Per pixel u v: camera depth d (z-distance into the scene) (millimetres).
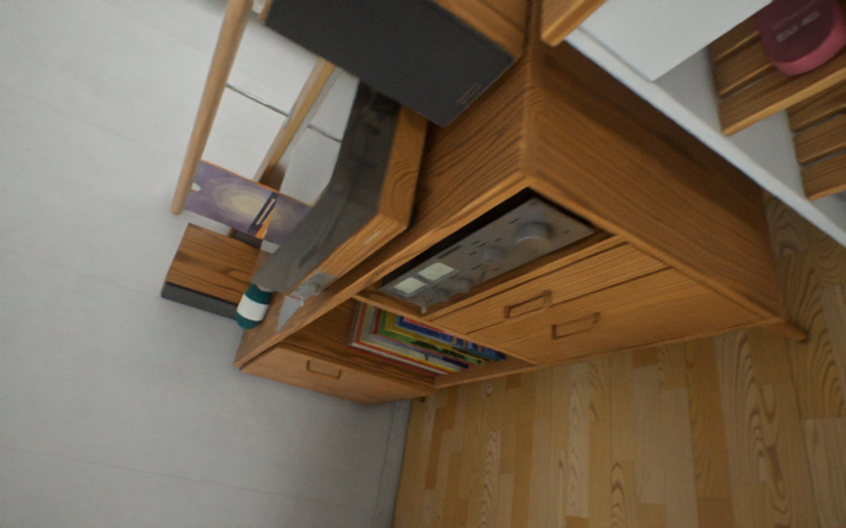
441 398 1867
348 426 1896
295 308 1194
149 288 1687
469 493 1540
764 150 671
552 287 779
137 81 1885
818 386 858
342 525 1774
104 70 1834
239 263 1645
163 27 2008
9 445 1384
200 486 1588
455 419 1742
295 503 1716
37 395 1448
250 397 1746
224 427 1675
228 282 1607
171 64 1977
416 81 662
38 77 1711
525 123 562
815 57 523
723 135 616
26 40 1728
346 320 1437
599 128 646
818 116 721
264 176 1448
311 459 1788
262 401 1763
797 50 537
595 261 685
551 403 1379
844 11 534
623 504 1090
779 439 880
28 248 1546
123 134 1799
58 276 1564
